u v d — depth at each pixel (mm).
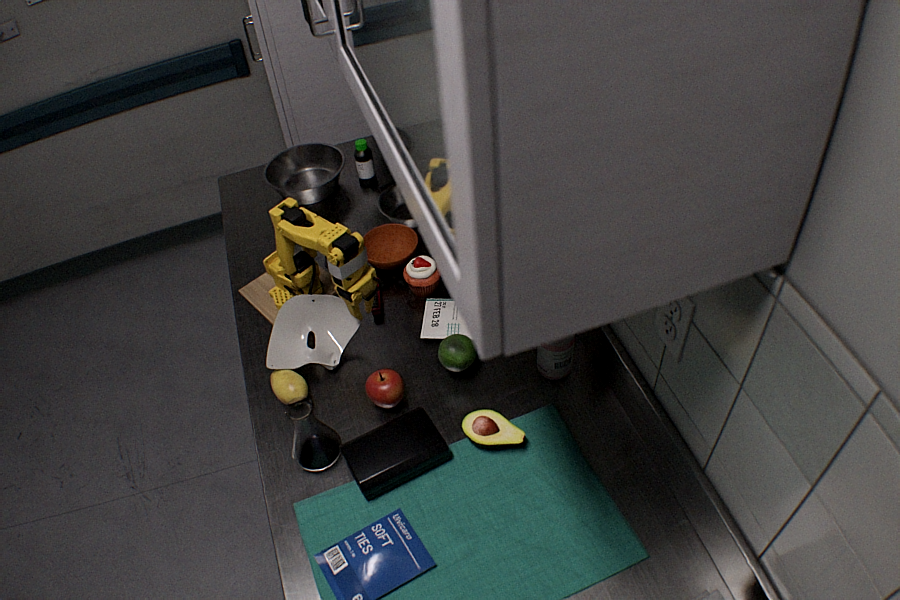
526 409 1113
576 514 970
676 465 941
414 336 1249
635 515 960
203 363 2456
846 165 496
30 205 2582
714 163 476
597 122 416
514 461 1045
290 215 1127
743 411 753
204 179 2800
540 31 359
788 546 713
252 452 2165
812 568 669
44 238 2712
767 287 646
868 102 449
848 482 580
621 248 509
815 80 449
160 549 1934
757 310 674
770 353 670
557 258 493
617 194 467
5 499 2080
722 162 478
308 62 1609
